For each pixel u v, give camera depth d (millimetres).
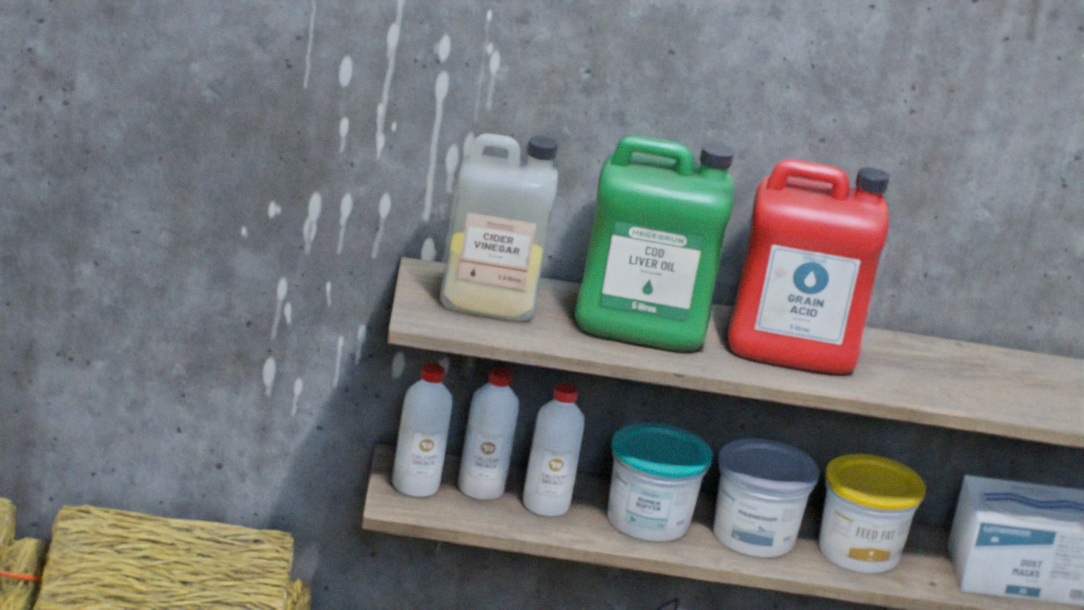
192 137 4340
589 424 4521
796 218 4161
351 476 4573
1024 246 4371
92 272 4439
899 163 4321
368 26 4258
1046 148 4304
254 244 4411
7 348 4498
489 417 4374
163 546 4501
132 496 4601
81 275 4442
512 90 4293
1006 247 4373
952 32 4232
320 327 4466
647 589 4642
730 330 4271
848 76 4266
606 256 4202
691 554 4389
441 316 4251
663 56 4263
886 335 4413
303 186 4368
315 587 4661
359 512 4600
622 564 4367
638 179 4163
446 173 4352
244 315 4461
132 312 4465
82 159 4361
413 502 4402
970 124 4292
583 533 4396
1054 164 4314
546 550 4361
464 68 4280
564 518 4426
